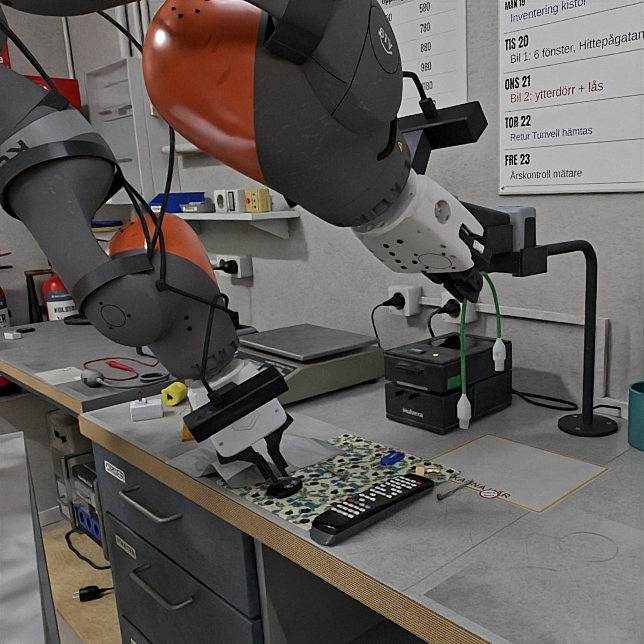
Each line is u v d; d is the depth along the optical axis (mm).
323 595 1044
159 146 2099
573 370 1253
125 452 1168
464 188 1354
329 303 1734
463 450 1064
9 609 725
